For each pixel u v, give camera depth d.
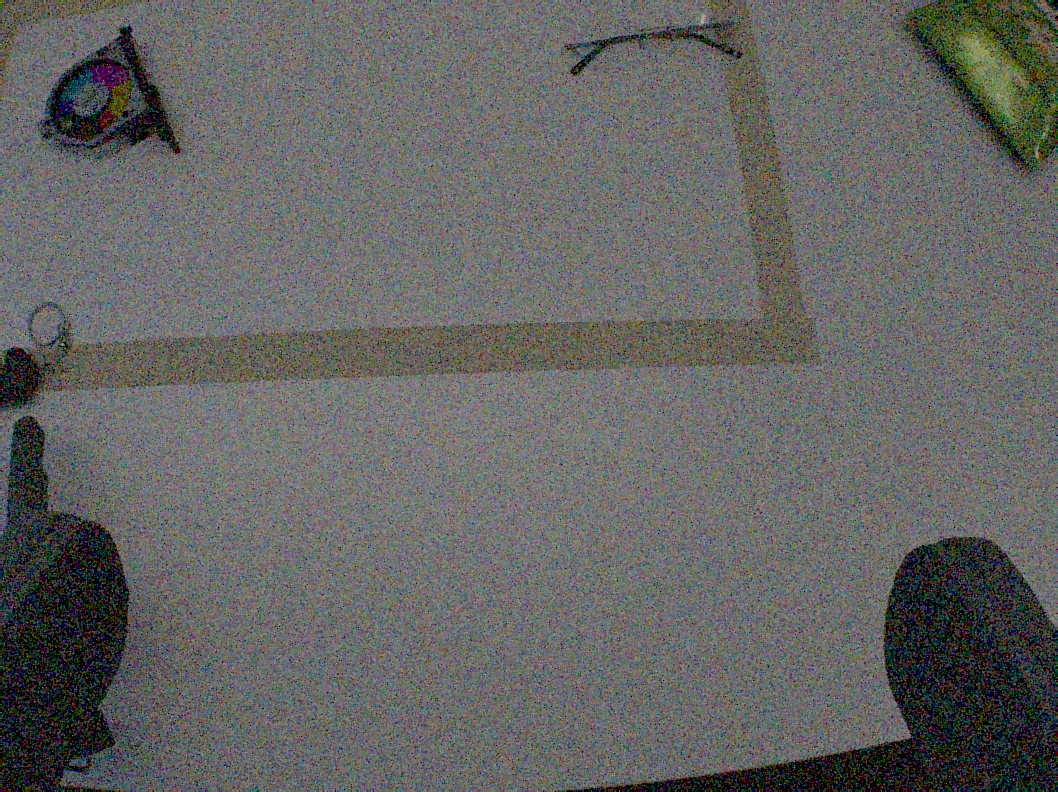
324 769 0.485
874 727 0.513
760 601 0.522
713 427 0.538
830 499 0.536
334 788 0.484
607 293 0.547
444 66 0.566
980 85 0.578
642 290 0.549
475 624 0.507
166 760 0.478
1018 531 0.543
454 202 0.550
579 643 0.510
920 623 0.098
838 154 0.579
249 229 0.537
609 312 0.545
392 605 0.506
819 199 0.571
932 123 0.592
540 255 0.548
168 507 0.504
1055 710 0.067
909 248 0.571
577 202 0.556
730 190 0.566
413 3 0.574
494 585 0.512
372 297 0.536
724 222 0.562
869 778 1.190
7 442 0.502
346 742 0.489
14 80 0.544
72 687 0.089
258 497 0.510
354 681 0.496
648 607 0.517
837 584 0.527
